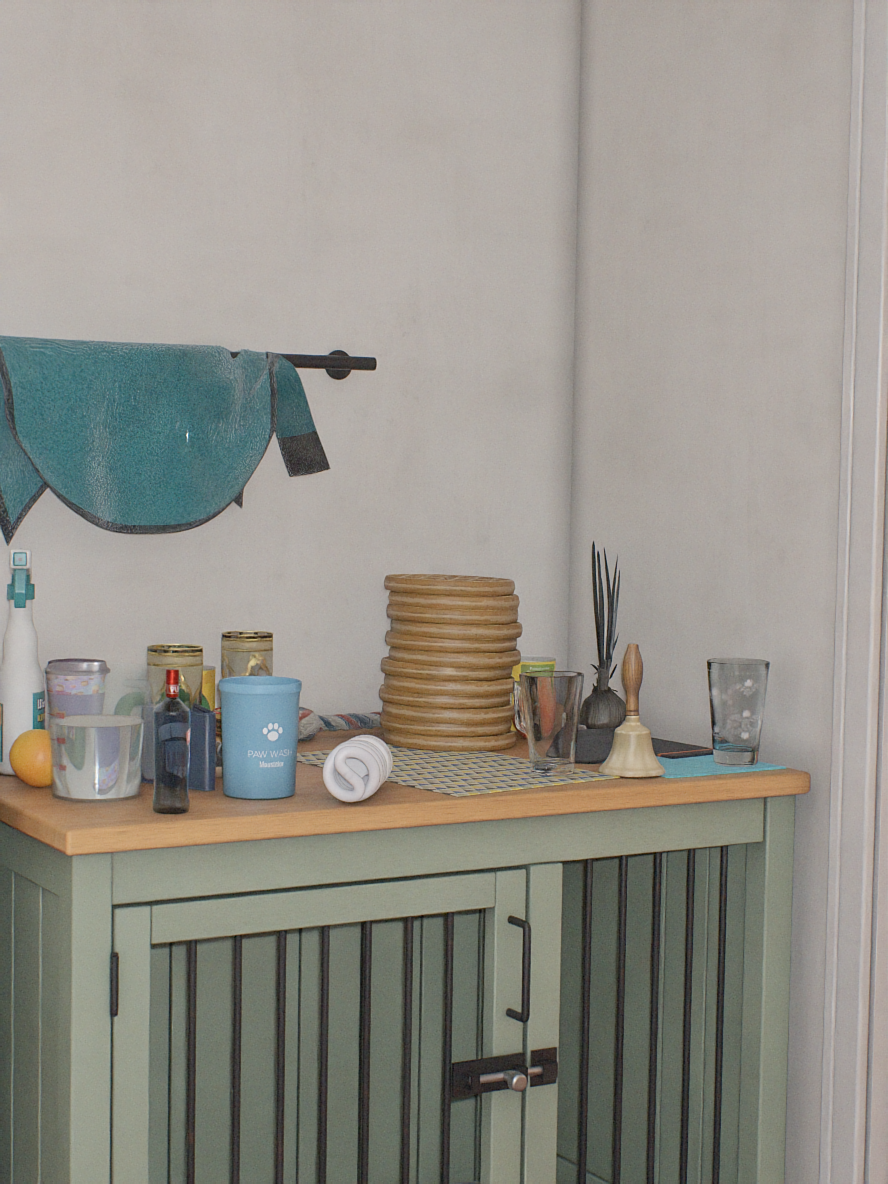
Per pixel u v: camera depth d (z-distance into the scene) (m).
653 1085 2.648
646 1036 2.951
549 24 3.134
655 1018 2.643
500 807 2.473
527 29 3.116
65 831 2.220
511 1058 2.518
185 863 2.304
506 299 3.129
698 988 2.845
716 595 2.899
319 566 3.006
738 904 2.766
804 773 2.696
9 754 2.468
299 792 2.475
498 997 2.511
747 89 2.821
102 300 2.823
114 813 2.316
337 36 2.966
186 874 2.305
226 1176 2.942
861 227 2.604
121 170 2.824
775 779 2.671
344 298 2.998
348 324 3.004
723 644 2.888
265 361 2.840
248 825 2.315
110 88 2.809
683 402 2.957
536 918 2.525
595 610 3.002
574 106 3.165
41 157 2.769
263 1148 2.967
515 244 3.130
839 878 2.660
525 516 3.170
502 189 3.113
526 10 3.113
